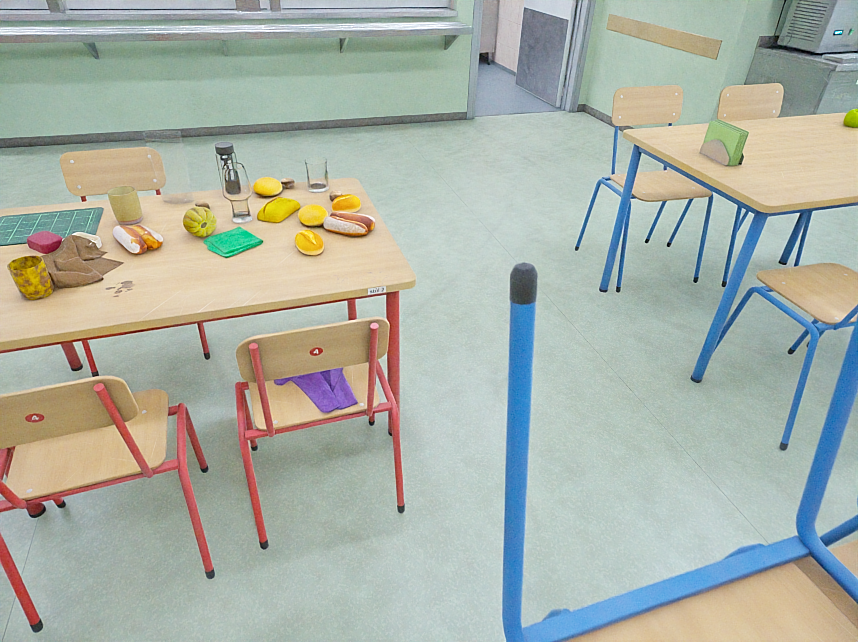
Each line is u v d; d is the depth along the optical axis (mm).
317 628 1410
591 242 3174
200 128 4497
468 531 1643
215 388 2116
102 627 1403
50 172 3823
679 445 1938
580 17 4982
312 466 1825
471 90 4972
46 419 1092
